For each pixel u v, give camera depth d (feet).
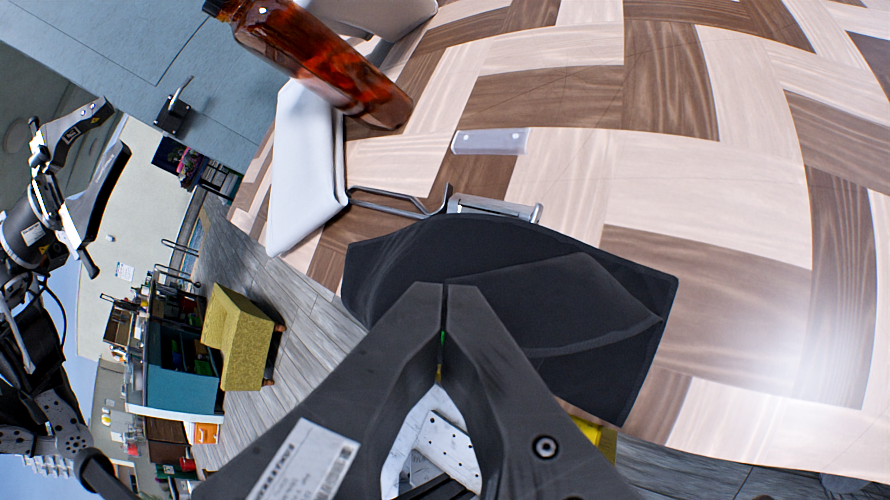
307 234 0.877
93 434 5.727
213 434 5.899
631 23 0.518
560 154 0.533
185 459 7.127
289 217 0.872
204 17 1.750
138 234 14.843
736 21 0.331
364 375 0.187
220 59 2.106
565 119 0.550
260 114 2.657
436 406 1.341
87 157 6.307
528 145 0.581
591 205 0.468
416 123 0.825
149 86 1.562
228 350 3.999
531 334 0.312
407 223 0.701
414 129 0.819
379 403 0.169
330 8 0.682
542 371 0.413
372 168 0.869
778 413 0.176
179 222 17.691
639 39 0.495
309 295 4.984
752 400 0.218
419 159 0.757
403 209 0.725
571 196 0.495
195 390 5.361
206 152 2.277
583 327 0.313
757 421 0.198
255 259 7.162
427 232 0.605
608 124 0.491
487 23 0.832
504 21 0.786
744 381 0.239
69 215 0.297
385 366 0.196
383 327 0.231
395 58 1.098
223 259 9.408
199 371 5.863
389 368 0.195
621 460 1.803
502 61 0.718
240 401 5.599
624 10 0.540
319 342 4.417
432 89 0.847
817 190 0.205
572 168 0.509
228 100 2.322
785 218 0.252
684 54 0.420
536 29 0.692
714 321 0.300
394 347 0.213
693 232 0.355
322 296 4.751
